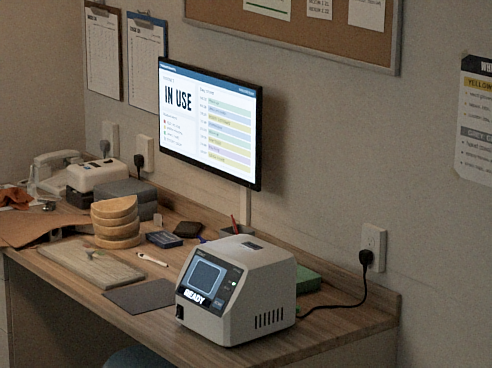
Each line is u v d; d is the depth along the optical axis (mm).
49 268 3291
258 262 2807
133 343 3957
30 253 3401
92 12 3958
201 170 3634
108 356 3906
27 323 3675
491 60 2612
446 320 2882
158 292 3129
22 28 3936
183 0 3510
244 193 3441
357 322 2966
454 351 2879
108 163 3834
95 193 3684
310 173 3204
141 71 3783
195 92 3411
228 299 2775
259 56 3292
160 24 3645
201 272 2871
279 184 3326
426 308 2931
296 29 3118
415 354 2996
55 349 3766
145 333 2890
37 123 4063
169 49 3655
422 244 2901
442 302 2881
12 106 3987
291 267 2856
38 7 3952
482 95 2652
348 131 3046
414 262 2936
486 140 2667
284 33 3162
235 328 2786
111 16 3871
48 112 4079
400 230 2956
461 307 2832
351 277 3113
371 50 2900
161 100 3567
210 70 3497
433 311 2913
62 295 3730
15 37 3928
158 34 3662
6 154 4019
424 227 2884
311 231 3248
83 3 4034
